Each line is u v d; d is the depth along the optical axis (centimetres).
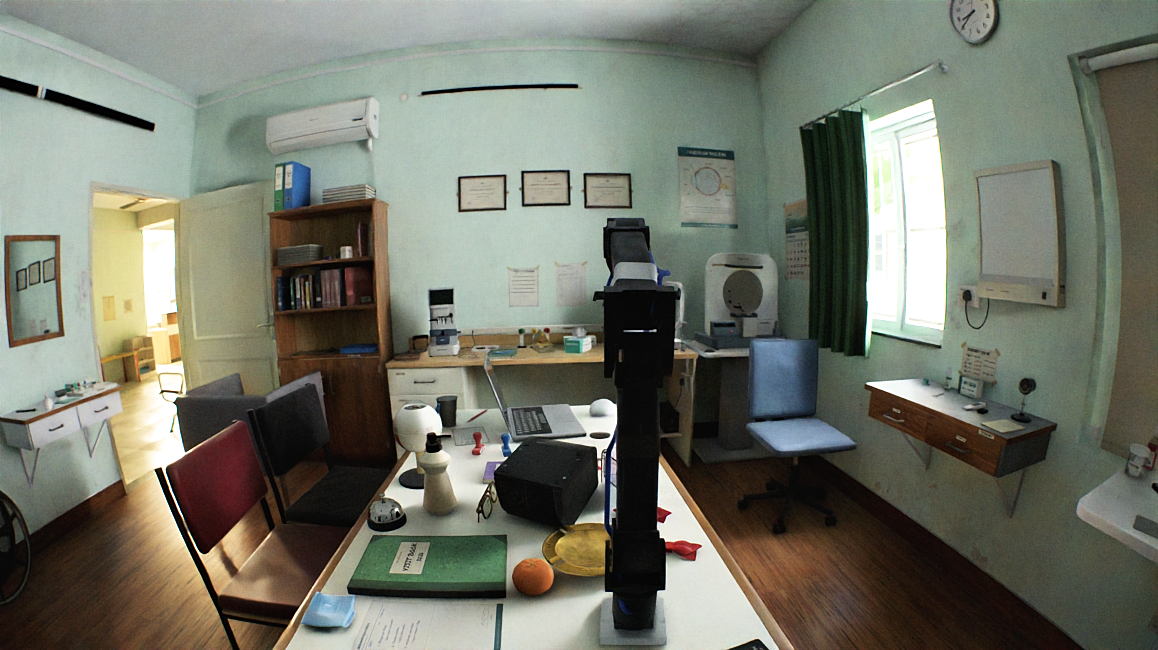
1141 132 43.2
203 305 291.0
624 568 55.9
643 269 58.2
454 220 306.9
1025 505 105.1
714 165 309.4
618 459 56.6
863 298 208.6
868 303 199.8
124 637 99.3
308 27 222.5
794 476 216.3
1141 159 46.9
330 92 282.5
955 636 104.8
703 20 251.2
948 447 119.5
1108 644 47.0
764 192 315.2
